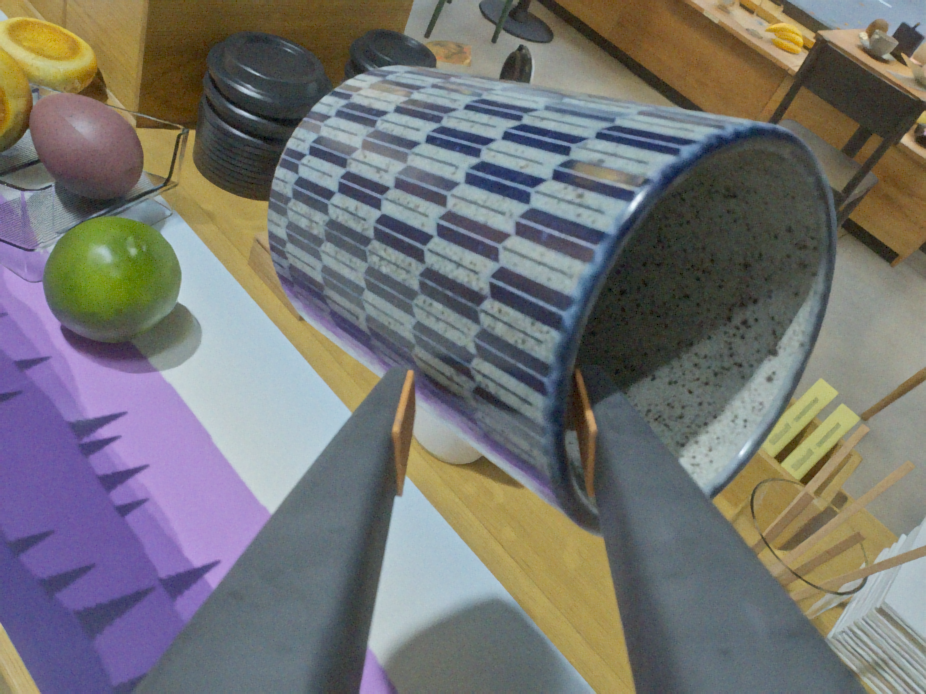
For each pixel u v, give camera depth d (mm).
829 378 2570
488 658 408
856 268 3300
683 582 90
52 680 327
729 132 126
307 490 111
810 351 171
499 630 422
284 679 77
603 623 453
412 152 159
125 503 394
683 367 190
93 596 357
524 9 3830
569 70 3695
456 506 473
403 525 447
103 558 371
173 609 366
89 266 409
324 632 84
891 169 3323
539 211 129
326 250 175
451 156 151
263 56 582
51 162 481
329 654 82
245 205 602
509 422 134
